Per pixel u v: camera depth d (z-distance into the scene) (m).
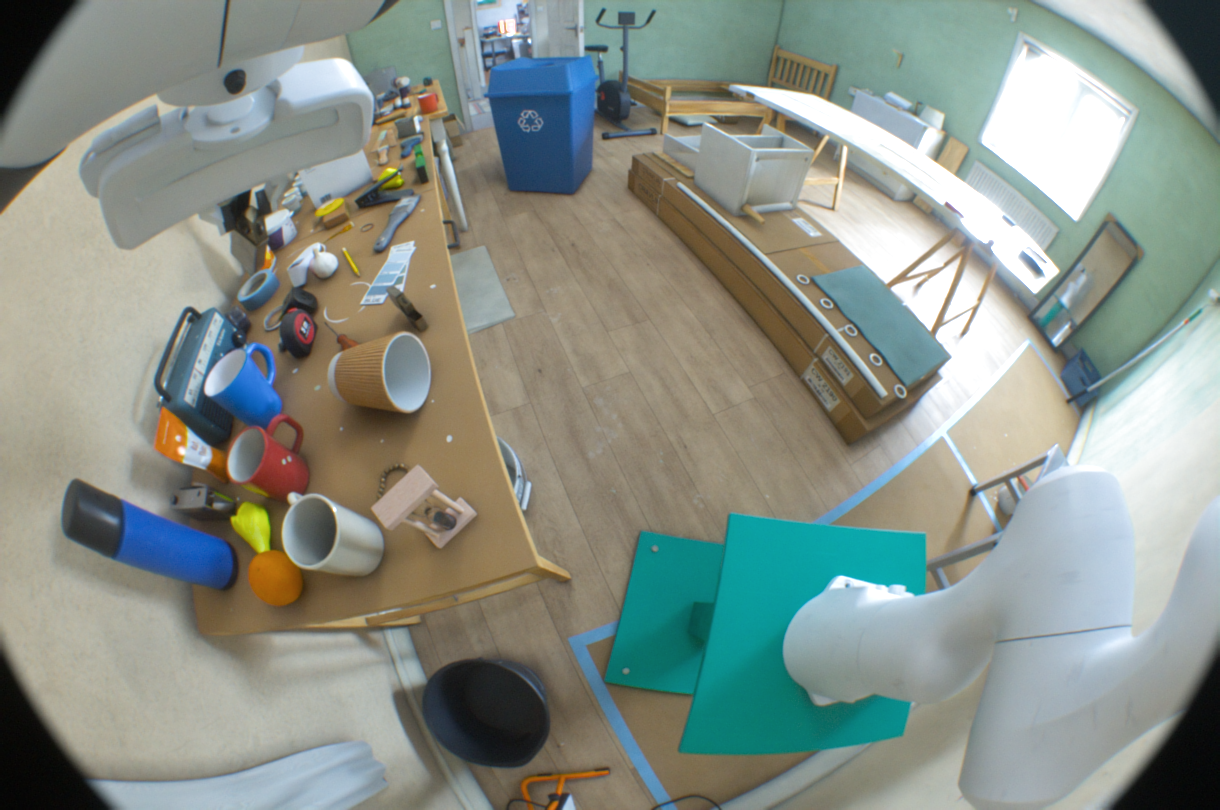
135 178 0.068
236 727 0.191
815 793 0.466
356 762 0.327
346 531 0.290
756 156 1.319
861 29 1.910
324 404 0.456
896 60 1.851
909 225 2.229
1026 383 1.416
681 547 1.050
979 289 1.867
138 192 0.076
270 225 0.646
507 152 1.908
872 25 1.781
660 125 2.949
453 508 0.353
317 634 0.530
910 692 0.167
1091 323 1.270
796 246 1.484
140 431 0.284
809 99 1.768
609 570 1.024
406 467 0.407
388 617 0.659
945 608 0.176
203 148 0.095
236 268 0.641
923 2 1.175
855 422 1.170
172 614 0.217
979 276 1.964
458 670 0.733
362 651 0.641
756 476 1.185
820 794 0.451
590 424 1.288
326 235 0.704
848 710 0.299
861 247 1.959
